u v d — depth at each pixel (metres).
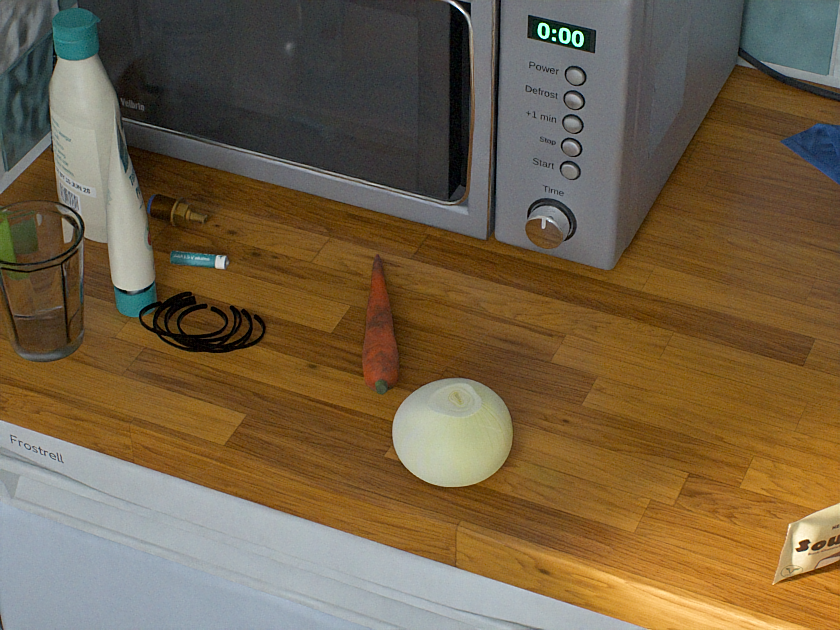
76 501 1.558
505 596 1.391
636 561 1.311
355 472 1.373
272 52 1.532
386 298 1.493
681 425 1.409
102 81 1.490
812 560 1.283
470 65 1.444
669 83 1.520
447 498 1.354
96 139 1.503
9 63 1.586
